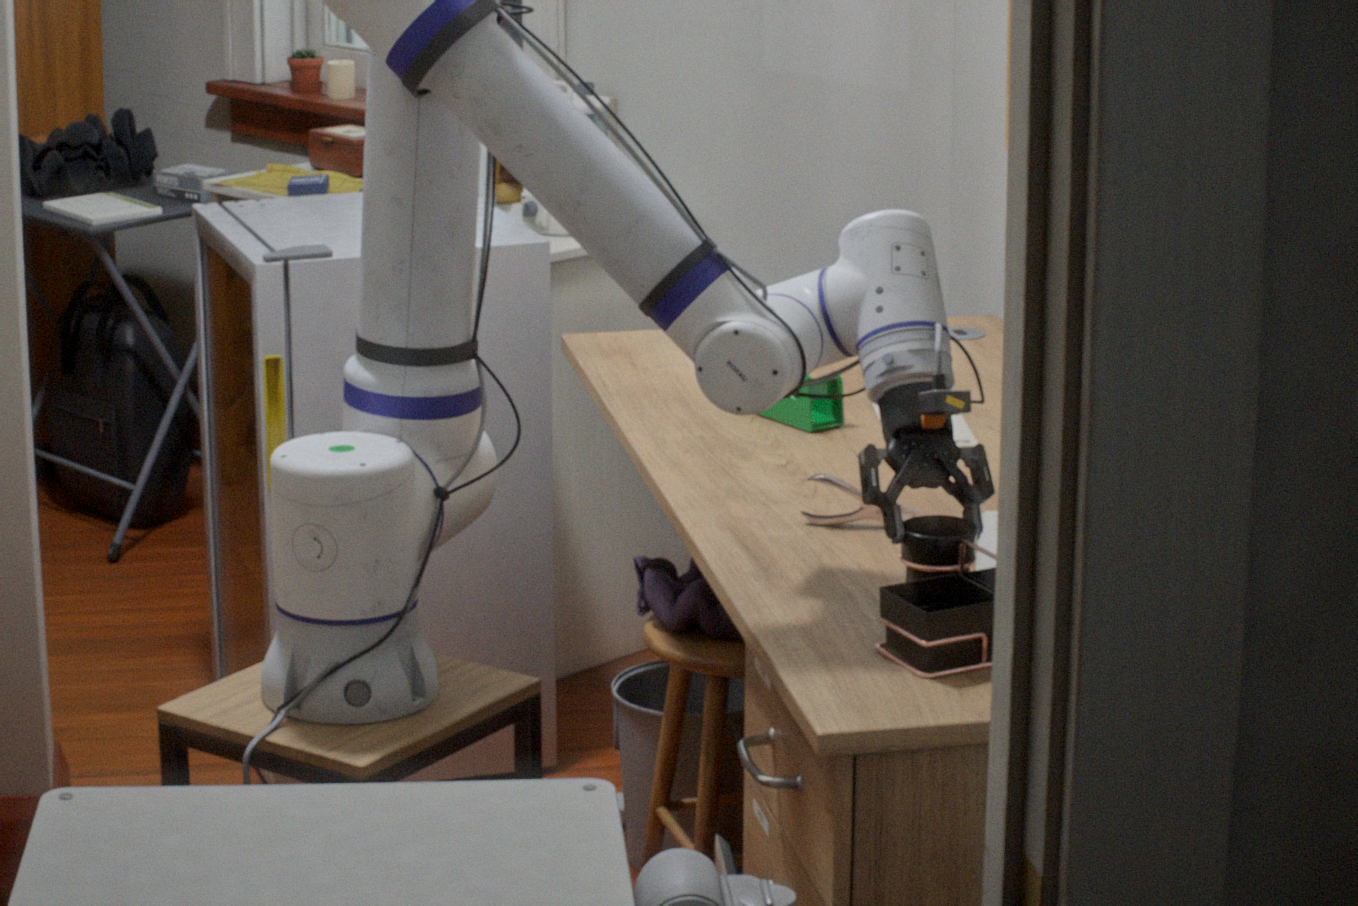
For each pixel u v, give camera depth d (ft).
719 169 16.439
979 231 14.758
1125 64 5.253
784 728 9.693
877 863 9.086
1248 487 5.499
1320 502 5.608
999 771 5.825
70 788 7.394
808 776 9.364
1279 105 5.397
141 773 14.947
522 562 14.653
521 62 9.900
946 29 15.072
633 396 12.795
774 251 16.240
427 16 9.814
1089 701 5.544
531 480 14.569
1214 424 5.454
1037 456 5.620
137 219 17.963
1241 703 5.681
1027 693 5.737
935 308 10.031
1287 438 5.562
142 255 20.747
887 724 8.974
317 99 18.701
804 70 15.843
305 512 10.218
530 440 14.518
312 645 10.332
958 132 15.046
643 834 13.696
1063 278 5.422
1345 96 5.417
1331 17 5.374
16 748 13.162
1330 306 5.513
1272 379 5.526
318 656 10.328
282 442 14.070
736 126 16.285
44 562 18.348
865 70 15.525
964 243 15.037
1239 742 5.702
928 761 9.033
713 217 16.539
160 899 6.742
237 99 19.298
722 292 9.778
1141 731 5.581
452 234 10.576
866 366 10.019
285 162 19.332
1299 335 5.515
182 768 10.514
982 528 9.876
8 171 12.539
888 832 9.067
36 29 19.366
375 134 10.510
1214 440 5.462
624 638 16.677
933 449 9.928
